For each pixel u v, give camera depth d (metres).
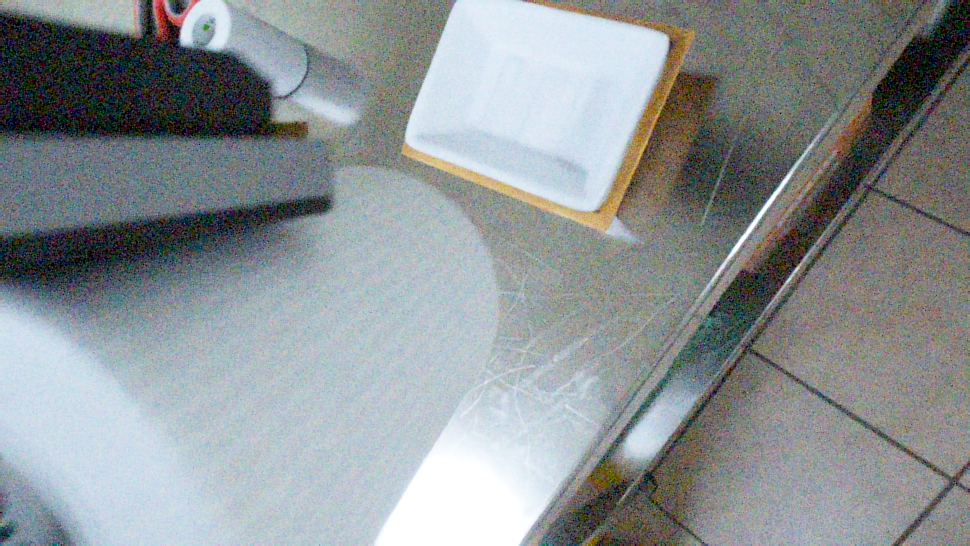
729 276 0.341
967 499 0.948
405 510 0.405
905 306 1.007
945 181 0.997
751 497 1.088
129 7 0.607
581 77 0.351
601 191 0.313
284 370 0.051
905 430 0.992
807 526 1.044
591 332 0.357
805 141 0.313
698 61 0.342
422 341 0.073
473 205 0.402
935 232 0.997
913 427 0.987
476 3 0.358
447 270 0.088
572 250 0.367
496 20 0.360
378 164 0.442
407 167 0.429
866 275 1.036
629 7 0.364
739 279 0.914
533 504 0.364
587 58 0.343
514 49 0.371
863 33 0.305
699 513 1.125
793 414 1.069
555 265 0.371
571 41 0.340
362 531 0.057
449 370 0.081
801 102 0.315
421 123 0.372
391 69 0.444
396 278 0.075
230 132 0.056
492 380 0.384
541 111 0.357
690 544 1.128
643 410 0.962
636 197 0.351
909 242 1.012
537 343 0.372
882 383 1.012
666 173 0.345
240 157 0.051
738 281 0.914
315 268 0.064
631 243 0.350
